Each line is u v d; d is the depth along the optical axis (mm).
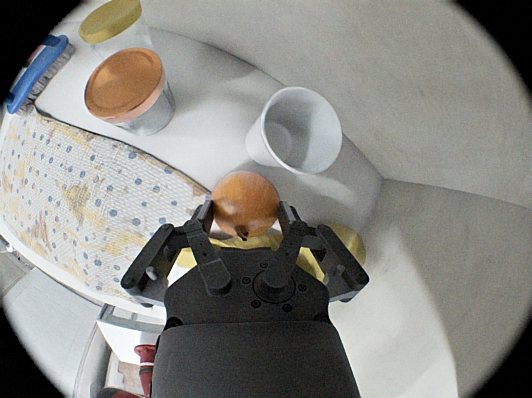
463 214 151
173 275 192
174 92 136
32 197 64
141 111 82
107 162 123
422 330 133
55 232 96
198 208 132
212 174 183
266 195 141
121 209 140
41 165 68
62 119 72
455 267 137
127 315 946
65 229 106
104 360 566
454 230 160
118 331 303
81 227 115
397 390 83
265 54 134
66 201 102
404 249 238
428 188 227
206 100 155
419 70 65
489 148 62
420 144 155
